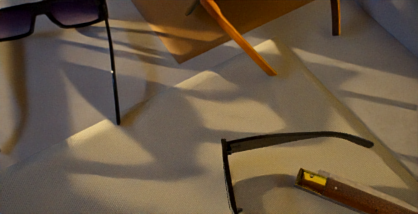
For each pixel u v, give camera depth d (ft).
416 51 1.558
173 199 1.247
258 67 1.527
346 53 1.575
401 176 1.302
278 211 1.234
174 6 1.691
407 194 1.270
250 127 1.388
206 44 1.585
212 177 1.289
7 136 1.354
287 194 1.263
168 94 1.453
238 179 1.287
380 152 1.346
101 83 1.477
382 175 1.302
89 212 1.220
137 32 1.612
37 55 1.540
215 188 1.269
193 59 1.545
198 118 1.402
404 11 1.525
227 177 1.138
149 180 1.278
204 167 1.306
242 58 1.548
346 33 1.631
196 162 1.315
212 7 1.380
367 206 1.198
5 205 1.226
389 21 1.607
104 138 1.354
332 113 1.424
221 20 1.394
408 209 1.200
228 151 1.233
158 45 1.578
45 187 1.259
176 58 1.545
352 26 1.652
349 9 1.704
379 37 1.623
